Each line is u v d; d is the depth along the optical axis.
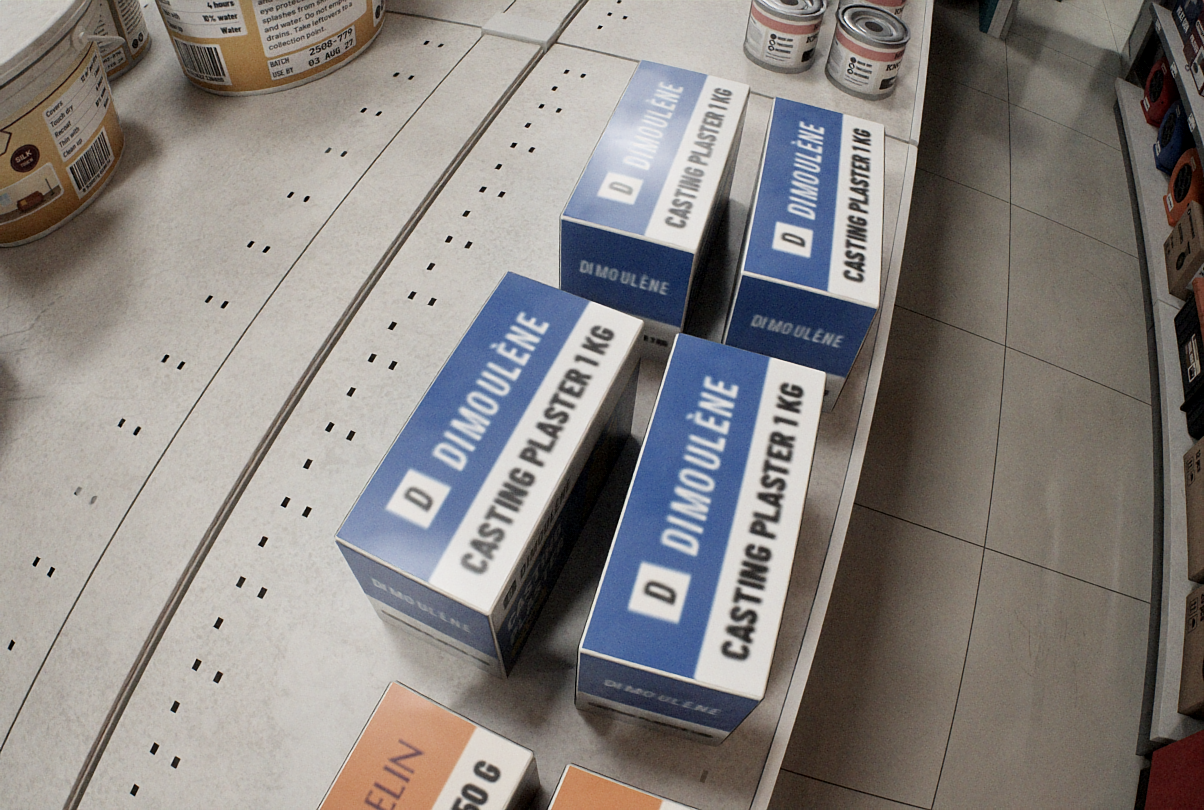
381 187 0.551
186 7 0.535
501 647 0.343
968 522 1.758
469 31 0.668
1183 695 1.361
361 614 0.397
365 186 0.551
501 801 0.275
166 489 0.422
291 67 0.602
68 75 0.468
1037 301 2.132
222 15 0.541
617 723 0.373
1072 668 1.565
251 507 0.425
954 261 2.193
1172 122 2.214
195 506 0.418
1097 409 1.940
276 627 0.390
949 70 2.739
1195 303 1.817
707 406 0.356
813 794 1.438
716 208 0.457
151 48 0.668
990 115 2.603
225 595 0.397
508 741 0.288
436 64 0.639
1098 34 3.089
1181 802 1.151
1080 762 1.447
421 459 0.337
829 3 0.725
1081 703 1.520
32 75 0.428
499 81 0.619
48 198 0.508
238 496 0.431
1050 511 1.776
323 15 0.581
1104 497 1.798
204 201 0.550
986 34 2.930
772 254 0.405
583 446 0.349
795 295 0.400
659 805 0.276
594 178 0.429
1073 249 2.262
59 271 0.514
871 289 0.396
